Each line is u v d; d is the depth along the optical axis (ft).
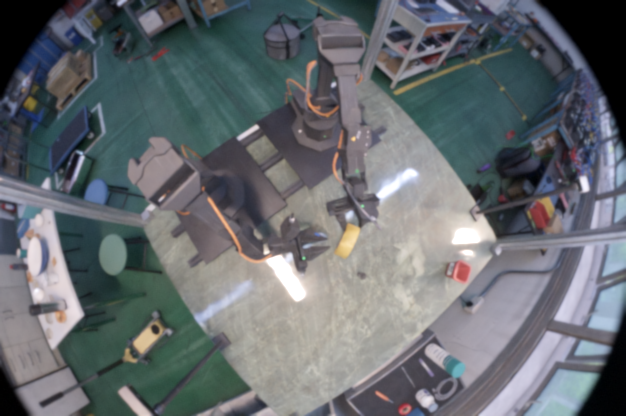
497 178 5.444
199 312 2.294
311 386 2.195
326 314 2.307
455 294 2.331
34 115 5.473
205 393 4.632
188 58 5.949
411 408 2.282
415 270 2.369
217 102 5.646
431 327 4.424
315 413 3.023
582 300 3.320
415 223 2.437
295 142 2.422
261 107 5.613
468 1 3.004
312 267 2.369
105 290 4.929
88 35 5.668
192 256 2.373
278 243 1.698
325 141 2.395
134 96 5.763
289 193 2.366
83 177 5.093
